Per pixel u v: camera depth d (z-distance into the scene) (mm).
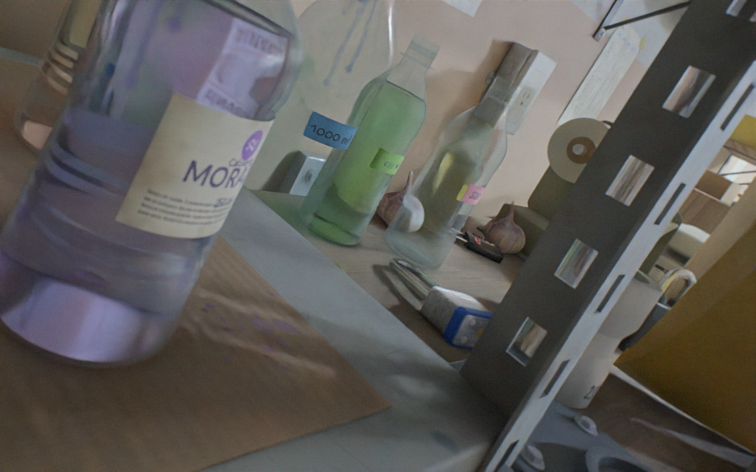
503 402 300
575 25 1013
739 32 264
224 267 290
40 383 180
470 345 560
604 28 1070
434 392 282
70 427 171
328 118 498
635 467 455
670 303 781
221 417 201
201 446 186
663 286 768
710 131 241
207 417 198
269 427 207
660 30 1252
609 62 1165
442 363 311
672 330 664
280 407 219
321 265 348
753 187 994
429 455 238
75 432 171
